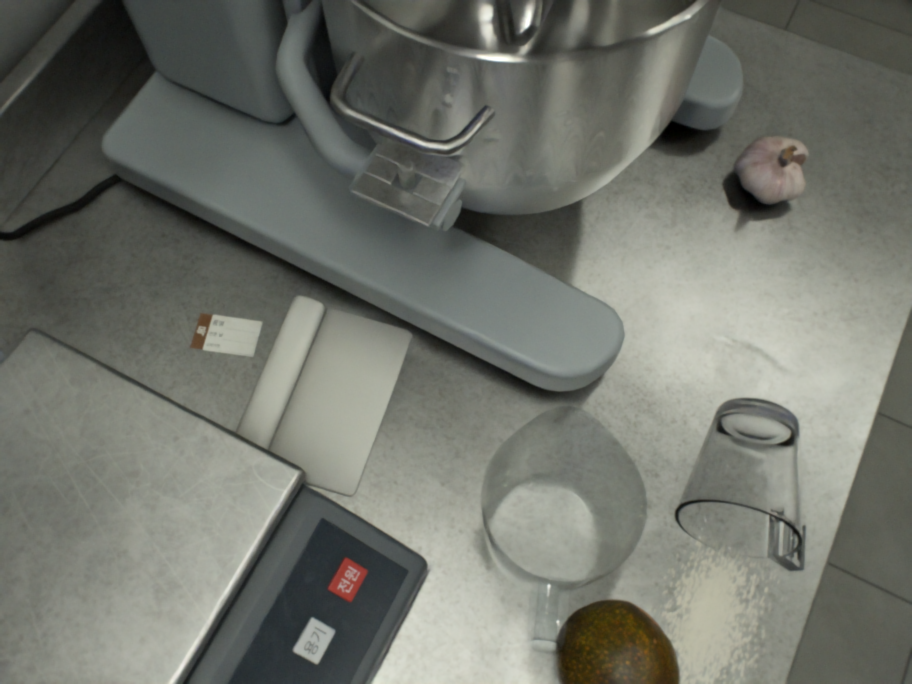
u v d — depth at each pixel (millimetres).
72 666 468
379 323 655
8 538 497
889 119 729
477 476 608
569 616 569
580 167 512
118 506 504
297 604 509
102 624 477
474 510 598
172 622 477
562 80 434
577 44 666
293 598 509
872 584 1421
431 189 496
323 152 524
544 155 493
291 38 552
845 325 652
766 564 581
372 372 639
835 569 1432
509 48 678
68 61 685
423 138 430
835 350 643
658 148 720
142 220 698
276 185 650
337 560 523
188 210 674
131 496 506
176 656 470
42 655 471
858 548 1445
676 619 566
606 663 471
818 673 1367
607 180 568
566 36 669
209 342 652
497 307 606
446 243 628
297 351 632
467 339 605
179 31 603
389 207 492
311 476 607
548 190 530
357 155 515
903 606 1406
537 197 543
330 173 654
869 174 706
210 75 636
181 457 515
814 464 608
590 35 661
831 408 625
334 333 652
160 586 485
